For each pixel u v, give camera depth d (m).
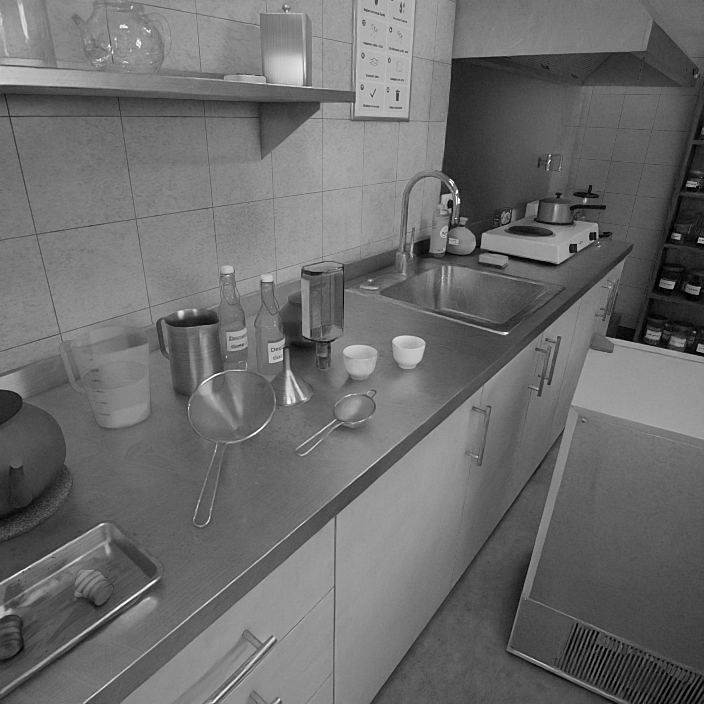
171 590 0.563
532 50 1.627
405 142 1.723
